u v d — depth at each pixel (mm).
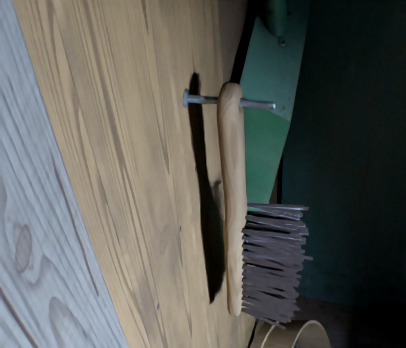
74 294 169
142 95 386
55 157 147
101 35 311
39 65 252
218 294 755
